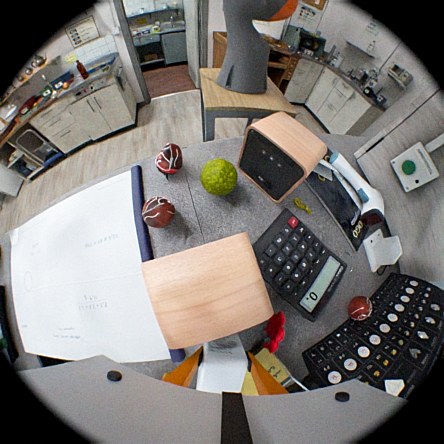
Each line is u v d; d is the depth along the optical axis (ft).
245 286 0.342
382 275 0.726
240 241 0.371
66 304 0.494
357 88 3.123
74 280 0.543
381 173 0.731
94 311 0.518
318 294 0.584
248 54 0.988
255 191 0.792
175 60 6.670
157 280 0.326
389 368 0.229
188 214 0.725
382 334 0.397
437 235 0.373
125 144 4.662
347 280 0.698
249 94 1.457
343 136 1.093
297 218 0.728
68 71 2.008
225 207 0.751
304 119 6.055
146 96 5.026
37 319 0.408
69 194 0.689
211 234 0.708
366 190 0.745
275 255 0.664
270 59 4.187
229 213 0.744
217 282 0.339
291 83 4.817
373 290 0.690
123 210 0.678
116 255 0.614
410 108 0.324
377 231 0.785
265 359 0.514
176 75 6.578
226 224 0.728
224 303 0.326
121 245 0.630
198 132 5.017
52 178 4.005
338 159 0.806
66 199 0.657
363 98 3.145
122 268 0.602
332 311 0.642
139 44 4.546
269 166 0.610
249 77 1.252
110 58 2.447
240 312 0.323
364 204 0.779
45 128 2.513
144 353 0.496
